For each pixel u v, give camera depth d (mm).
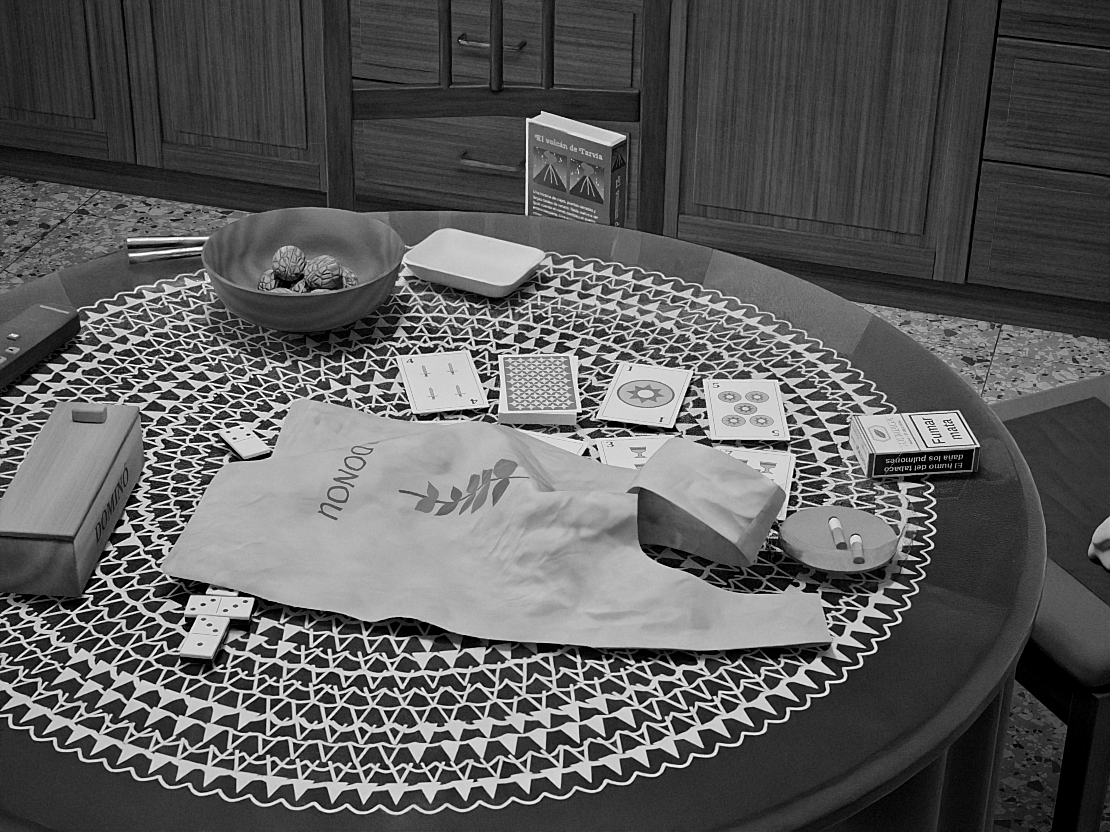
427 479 1582
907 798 1416
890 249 3421
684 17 3337
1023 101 3237
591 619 1460
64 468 1532
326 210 1893
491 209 3600
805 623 1459
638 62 3395
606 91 2550
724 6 3311
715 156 3435
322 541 1523
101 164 3848
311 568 1499
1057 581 2019
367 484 1563
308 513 1536
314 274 1815
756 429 1694
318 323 1776
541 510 1500
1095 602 1990
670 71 3386
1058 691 1989
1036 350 3406
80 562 1480
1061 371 3347
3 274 3581
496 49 2533
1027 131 3257
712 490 1498
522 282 1893
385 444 1593
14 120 3802
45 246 3674
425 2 3450
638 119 2566
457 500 1578
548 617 1465
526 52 3439
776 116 3372
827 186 3403
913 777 1409
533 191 2472
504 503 1525
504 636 1448
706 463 1515
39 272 3589
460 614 1464
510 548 1506
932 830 1451
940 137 3314
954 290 3477
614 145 2381
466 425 1620
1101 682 1929
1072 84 3202
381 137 3591
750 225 3474
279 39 3567
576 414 1696
